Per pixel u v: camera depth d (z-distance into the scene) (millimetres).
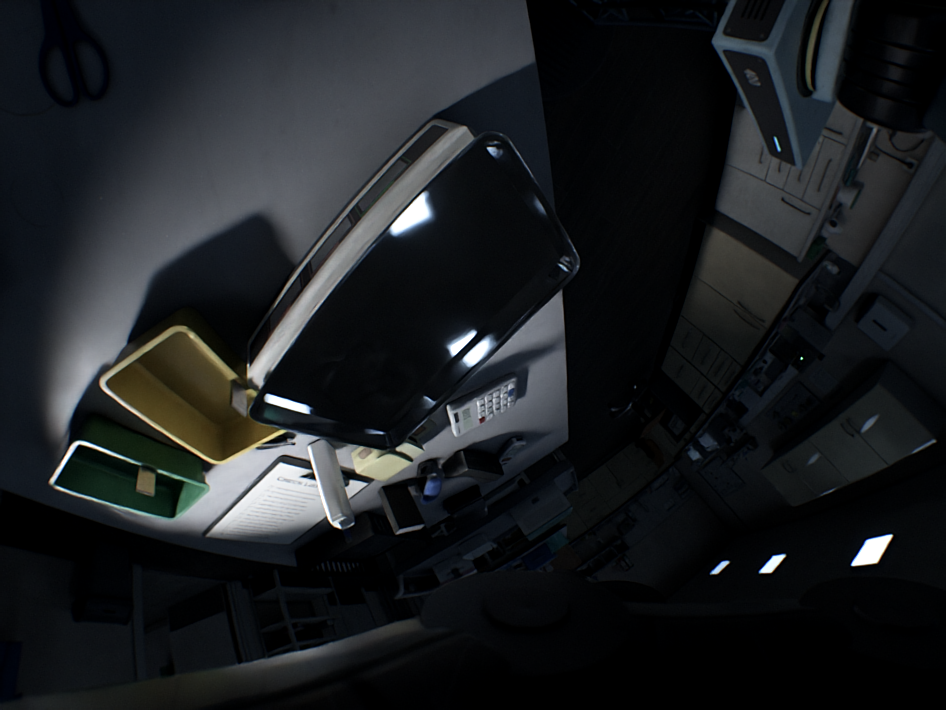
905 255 1154
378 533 680
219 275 256
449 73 245
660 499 5364
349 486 595
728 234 1921
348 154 255
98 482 256
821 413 2270
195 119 167
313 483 531
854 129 866
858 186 1256
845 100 219
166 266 220
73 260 160
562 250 336
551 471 1084
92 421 227
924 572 811
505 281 338
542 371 680
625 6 492
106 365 225
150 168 167
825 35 202
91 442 211
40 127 97
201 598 2053
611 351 2755
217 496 429
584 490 5293
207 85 157
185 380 290
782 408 2709
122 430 262
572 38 666
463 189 247
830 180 1126
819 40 217
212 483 407
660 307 2727
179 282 236
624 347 2851
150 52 118
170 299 238
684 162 1646
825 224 1319
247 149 206
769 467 2841
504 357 579
